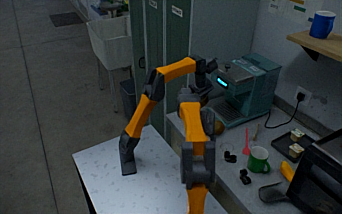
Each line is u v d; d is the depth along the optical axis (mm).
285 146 1295
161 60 1754
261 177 1142
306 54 1321
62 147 2549
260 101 1413
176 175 1184
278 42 1451
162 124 2077
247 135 1359
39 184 2192
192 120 772
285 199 1053
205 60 1196
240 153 1259
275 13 1415
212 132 970
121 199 1080
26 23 5536
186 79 1518
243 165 1197
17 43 4652
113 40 2530
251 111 1416
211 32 1398
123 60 2712
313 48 1056
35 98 3238
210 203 1068
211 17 1346
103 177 1172
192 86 1342
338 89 1225
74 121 2876
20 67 3906
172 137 1614
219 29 1414
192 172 700
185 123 784
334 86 1238
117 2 3358
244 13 1443
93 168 1214
